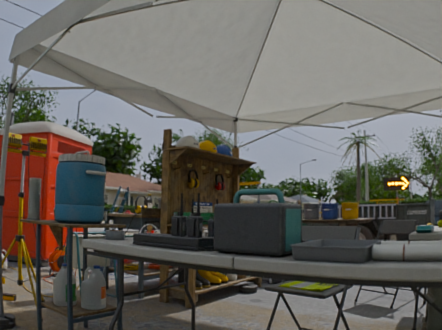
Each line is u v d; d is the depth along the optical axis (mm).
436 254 942
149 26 2923
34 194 2402
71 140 5754
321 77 3799
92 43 2892
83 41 2841
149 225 2065
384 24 2934
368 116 3922
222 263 1271
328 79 3797
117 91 3361
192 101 4247
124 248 1578
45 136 5208
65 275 2213
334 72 3673
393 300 2976
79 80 3008
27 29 2375
